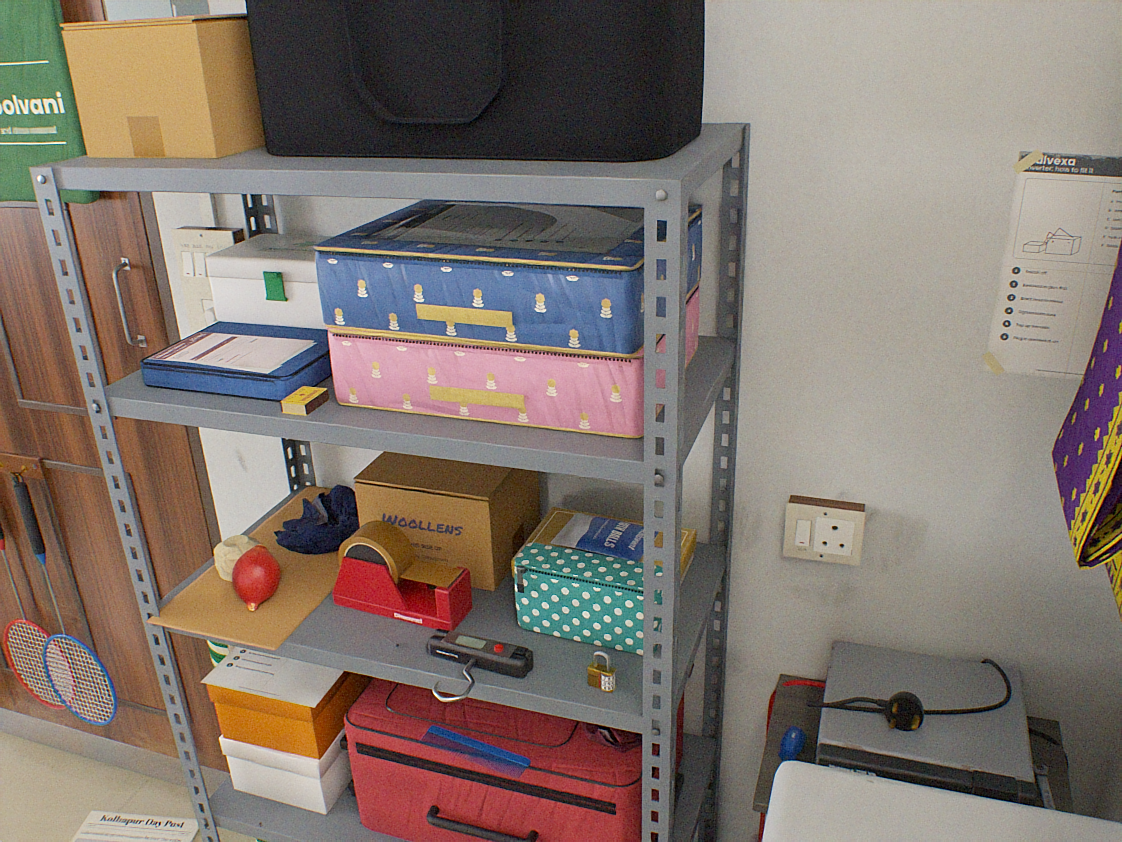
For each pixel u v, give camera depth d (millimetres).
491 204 1360
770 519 1501
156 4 1391
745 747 1699
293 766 1517
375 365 1147
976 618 1453
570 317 1031
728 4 1223
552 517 1518
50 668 2311
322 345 1294
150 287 1723
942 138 1204
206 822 1555
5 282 1840
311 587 1443
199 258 1617
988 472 1357
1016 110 1163
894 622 1502
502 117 1004
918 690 1379
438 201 1337
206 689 2136
